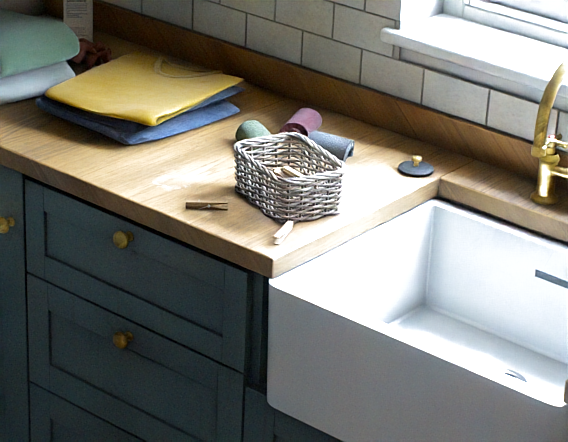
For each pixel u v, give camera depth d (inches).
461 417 105.18
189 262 119.24
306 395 113.66
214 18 142.62
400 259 123.93
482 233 123.18
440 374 105.15
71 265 128.44
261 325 117.59
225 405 121.43
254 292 116.99
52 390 134.37
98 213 124.03
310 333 111.49
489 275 123.90
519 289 122.50
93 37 150.44
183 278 120.64
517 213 122.09
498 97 126.23
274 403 116.00
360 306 121.53
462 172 126.76
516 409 102.06
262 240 114.71
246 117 134.81
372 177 125.16
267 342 118.82
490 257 123.35
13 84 134.71
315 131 128.57
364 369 109.32
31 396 136.45
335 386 111.57
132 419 128.89
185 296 121.10
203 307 120.21
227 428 122.06
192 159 126.70
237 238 114.82
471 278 125.06
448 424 106.08
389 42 130.55
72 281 128.46
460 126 128.84
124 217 122.91
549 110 111.03
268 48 139.70
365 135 132.51
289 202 116.40
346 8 133.02
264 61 139.89
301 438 117.34
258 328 117.83
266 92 140.03
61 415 134.62
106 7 150.21
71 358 132.00
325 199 120.68
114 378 129.28
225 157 127.32
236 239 114.67
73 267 128.19
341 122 134.75
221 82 135.15
